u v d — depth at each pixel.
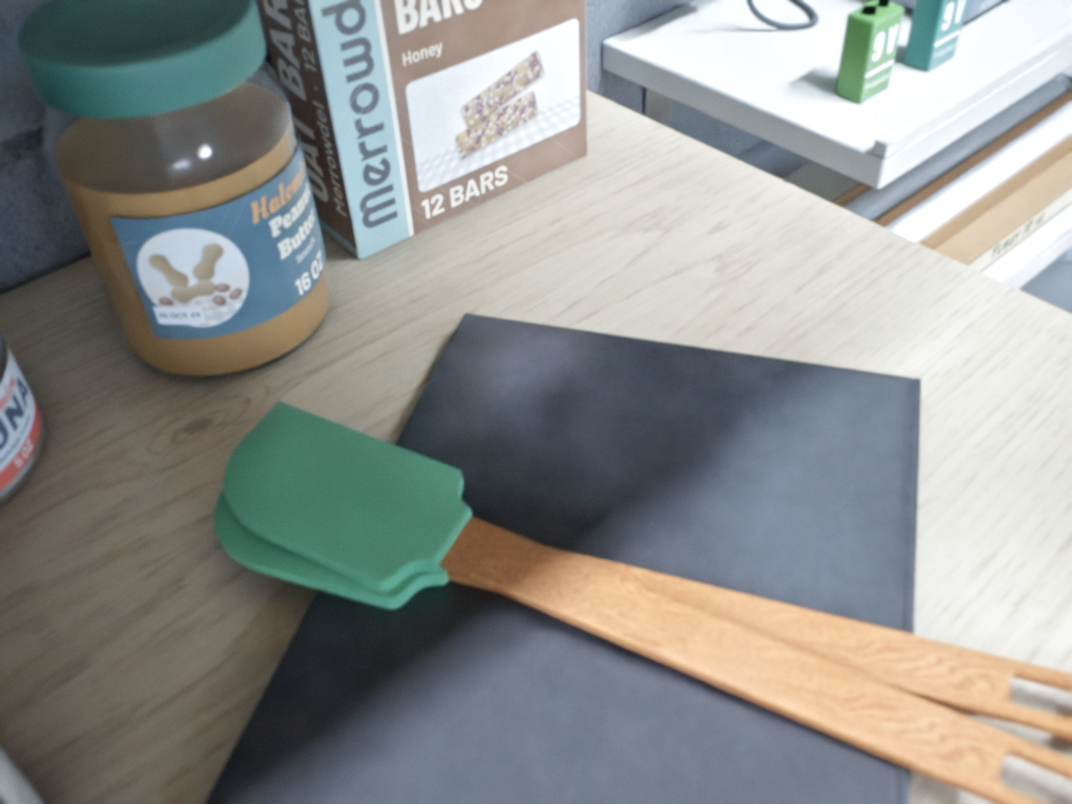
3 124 0.417
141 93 0.317
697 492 0.330
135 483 0.357
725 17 0.637
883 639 0.284
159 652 0.307
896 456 0.338
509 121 0.459
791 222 0.455
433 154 0.442
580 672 0.285
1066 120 0.829
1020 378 0.376
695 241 0.448
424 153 0.438
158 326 0.374
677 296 0.420
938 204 0.749
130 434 0.375
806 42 0.607
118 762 0.282
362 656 0.291
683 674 0.283
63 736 0.288
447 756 0.268
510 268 0.439
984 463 0.347
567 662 0.287
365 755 0.269
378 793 0.262
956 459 0.349
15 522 0.347
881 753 0.260
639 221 0.461
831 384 0.364
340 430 0.339
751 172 0.486
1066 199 0.776
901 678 0.275
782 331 0.401
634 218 0.463
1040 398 0.368
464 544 0.305
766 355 0.391
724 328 0.404
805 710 0.267
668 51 0.606
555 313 0.416
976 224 0.772
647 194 0.477
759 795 0.257
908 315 0.405
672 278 0.429
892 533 0.315
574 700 0.278
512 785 0.262
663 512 0.325
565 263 0.440
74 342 0.416
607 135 0.518
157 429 0.377
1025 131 0.850
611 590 0.293
